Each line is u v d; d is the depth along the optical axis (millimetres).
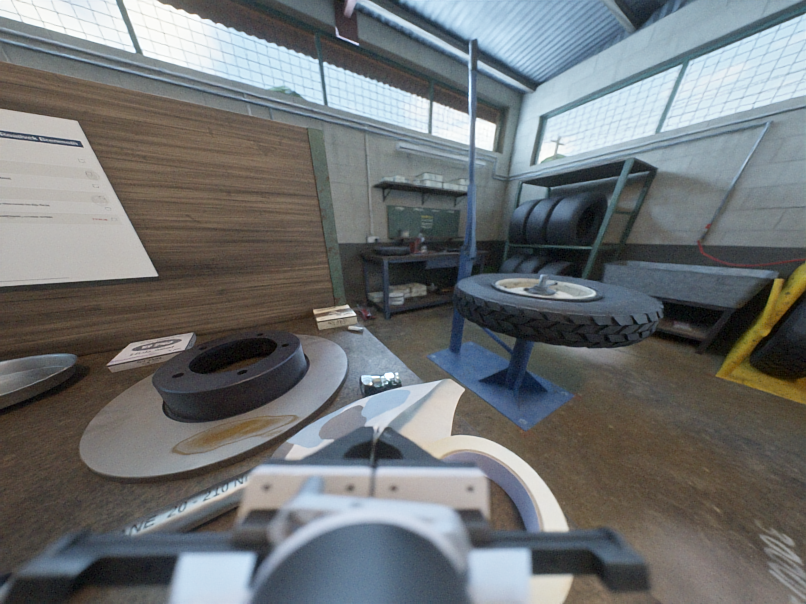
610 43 2145
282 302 546
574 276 2595
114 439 229
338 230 2326
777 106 1518
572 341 737
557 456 920
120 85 1358
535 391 1293
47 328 373
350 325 545
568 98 2442
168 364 286
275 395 289
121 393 296
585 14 1903
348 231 2381
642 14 1929
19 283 337
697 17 1689
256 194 441
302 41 1980
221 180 409
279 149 432
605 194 2366
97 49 1274
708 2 1639
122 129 334
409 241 2810
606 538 77
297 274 538
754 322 1634
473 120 1135
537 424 1076
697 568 611
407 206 2571
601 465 884
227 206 427
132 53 1335
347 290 2642
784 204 1576
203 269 445
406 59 2044
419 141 2389
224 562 61
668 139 1935
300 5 1594
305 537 54
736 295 1502
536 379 1401
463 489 82
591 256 2069
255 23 1805
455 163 2707
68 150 315
